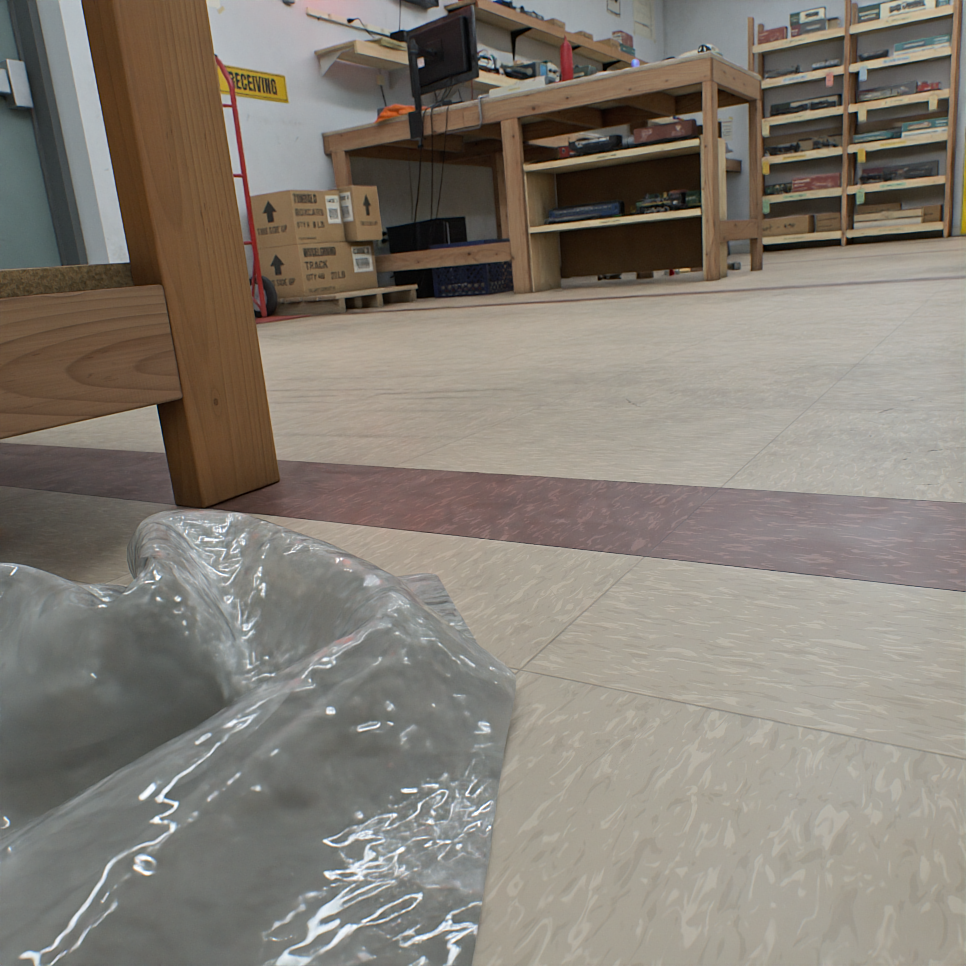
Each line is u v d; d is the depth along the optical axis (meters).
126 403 0.631
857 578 0.443
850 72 7.493
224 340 0.705
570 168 4.081
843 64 7.878
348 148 4.490
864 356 1.185
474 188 5.842
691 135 3.617
